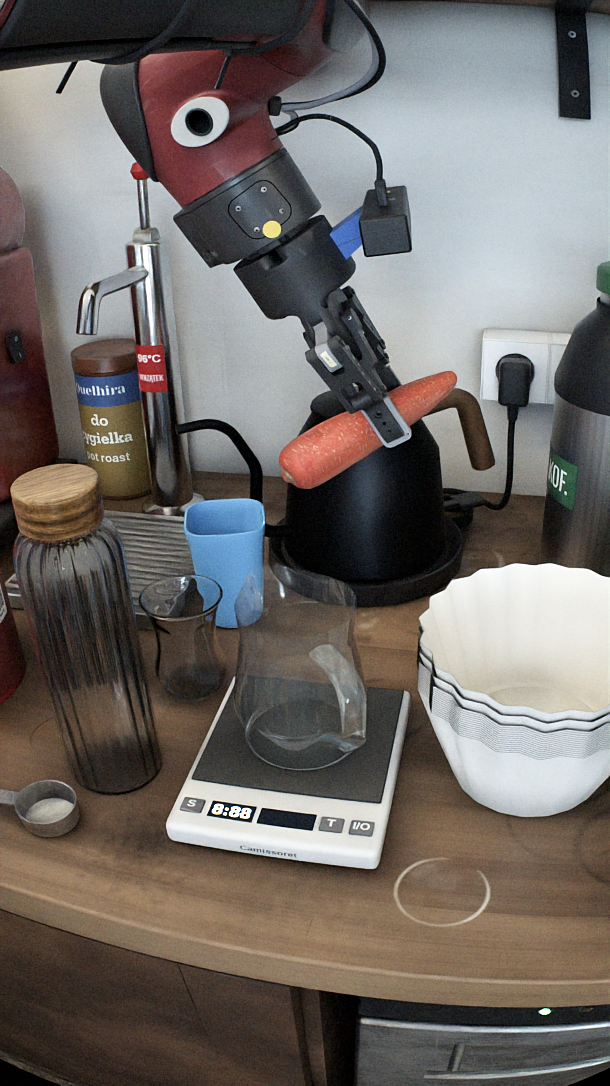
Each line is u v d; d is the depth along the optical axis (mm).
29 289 834
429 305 853
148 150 510
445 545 777
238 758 527
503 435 898
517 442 898
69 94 828
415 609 722
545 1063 506
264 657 666
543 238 793
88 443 913
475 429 780
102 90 500
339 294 614
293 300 560
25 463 863
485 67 727
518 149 758
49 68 817
